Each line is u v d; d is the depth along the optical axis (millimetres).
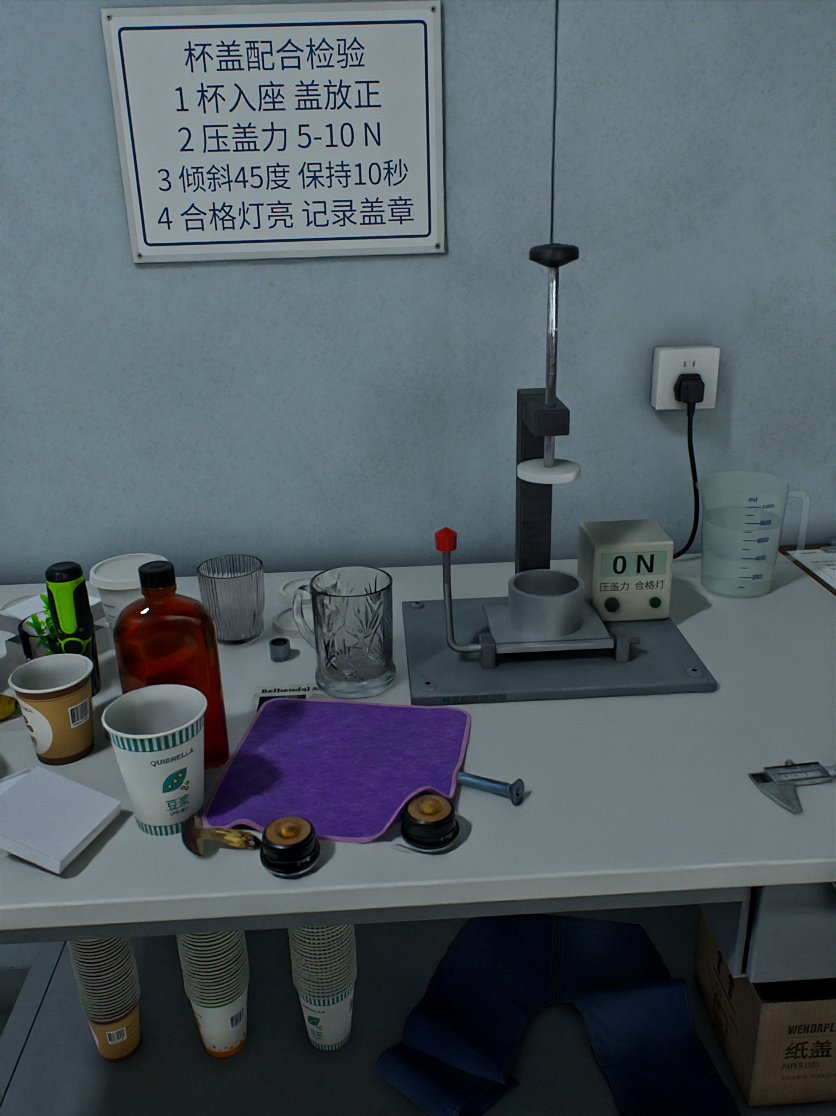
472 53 1190
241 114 1196
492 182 1247
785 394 1371
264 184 1227
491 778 898
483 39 1185
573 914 1555
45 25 1156
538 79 1205
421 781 893
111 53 1164
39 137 1200
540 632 1092
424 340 1317
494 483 1398
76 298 1274
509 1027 1338
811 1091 1214
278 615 1238
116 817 858
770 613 1224
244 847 807
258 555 1421
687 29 1193
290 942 1265
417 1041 1302
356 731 978
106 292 1273
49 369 1306
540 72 1202
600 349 1334
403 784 889
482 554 1438
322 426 1354
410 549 1429
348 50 1176
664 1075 1262
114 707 831
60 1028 1370
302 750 947
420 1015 1326
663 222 1276
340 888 763
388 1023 1361
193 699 851
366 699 1045
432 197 1243
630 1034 1313
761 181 1263
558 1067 1285
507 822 834
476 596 1303
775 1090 1211
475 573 1382
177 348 1304
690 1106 1218
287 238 1252
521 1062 1294
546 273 1292
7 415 1326
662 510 1427
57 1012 1397
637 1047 1301
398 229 1255
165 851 811
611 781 887
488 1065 1265
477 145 1229
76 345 1296
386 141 1216
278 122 1201
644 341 1333
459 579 1362
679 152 1245
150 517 1390
